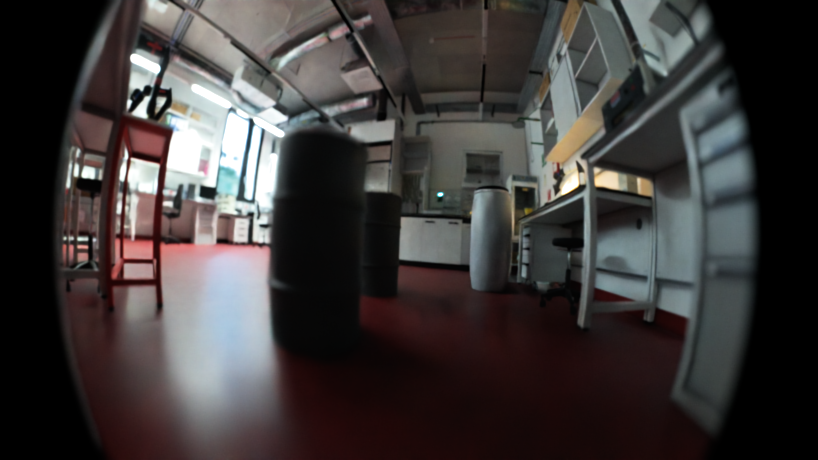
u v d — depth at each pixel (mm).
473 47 3484
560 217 2008
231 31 2478
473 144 4833
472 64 3958
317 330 737
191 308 748
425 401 549
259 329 811
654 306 724
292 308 715
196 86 2659
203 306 829
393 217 1816
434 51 3770
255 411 375
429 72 4429
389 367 725
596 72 1212
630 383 391
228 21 2227
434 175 5101
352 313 865
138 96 508
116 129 313
